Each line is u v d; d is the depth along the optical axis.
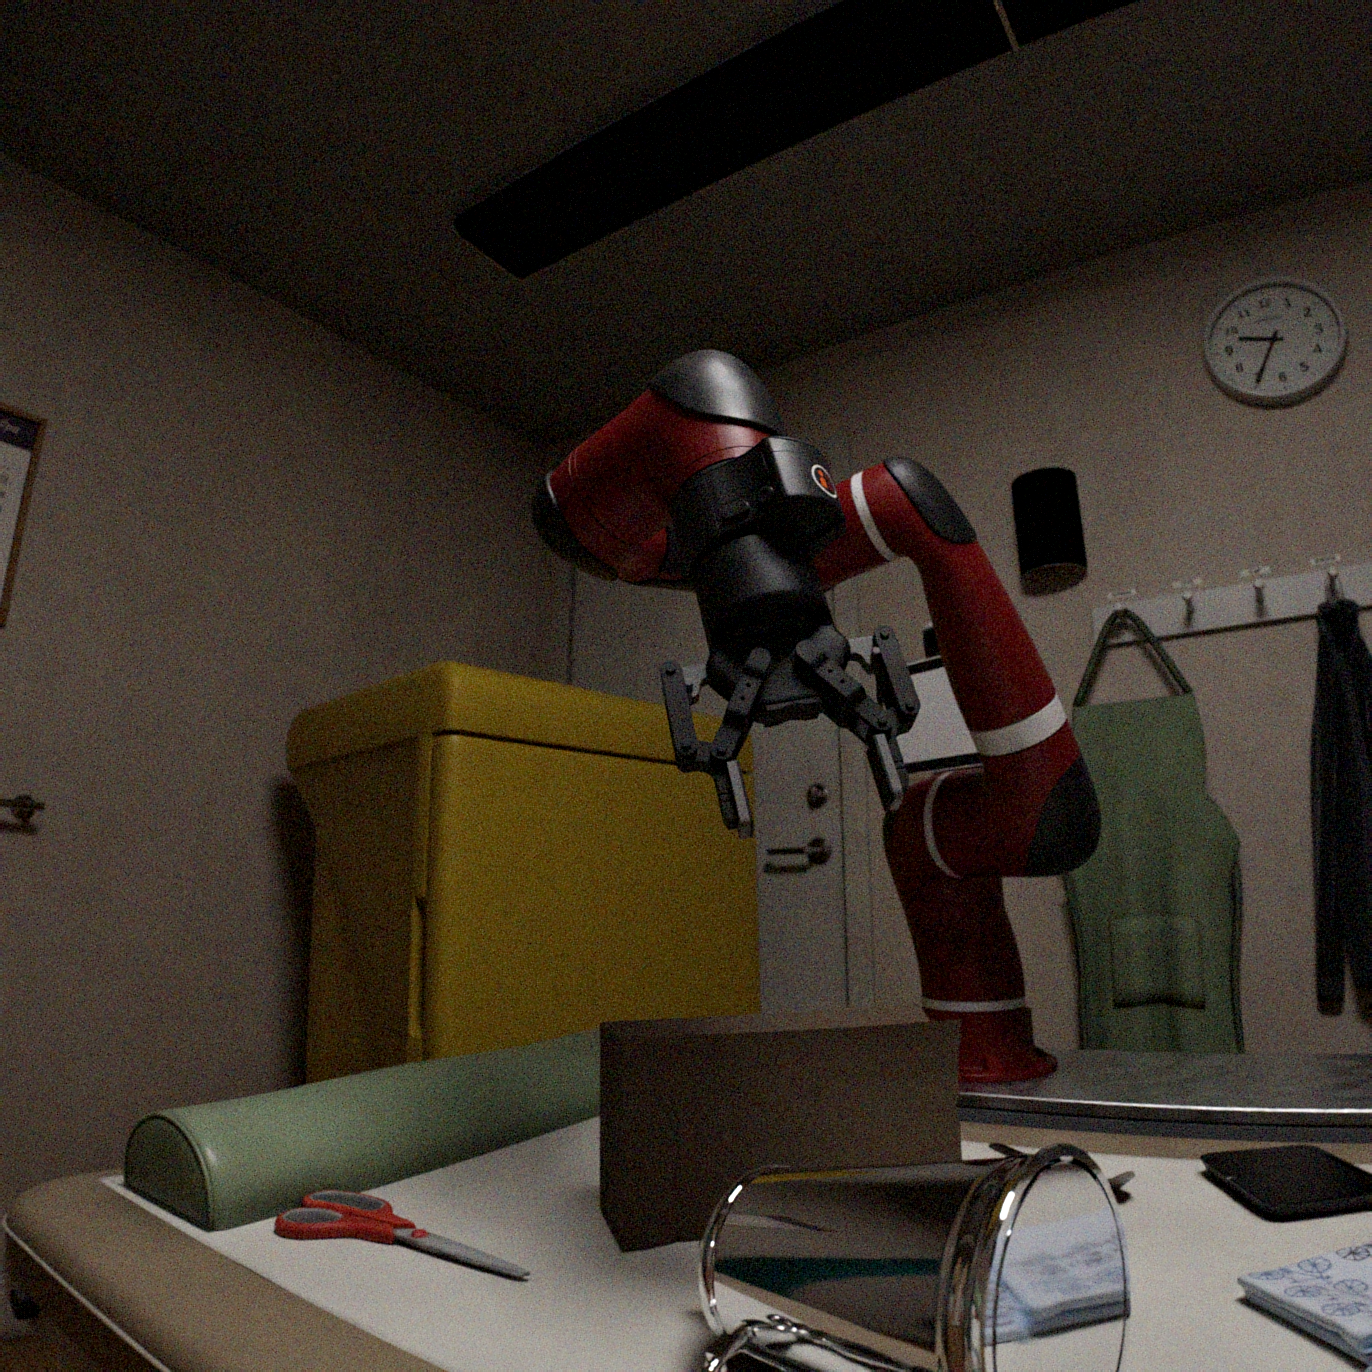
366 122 1.651
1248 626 1.744
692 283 2.189
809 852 2.141
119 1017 1.651
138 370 1.861
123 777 1.740
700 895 1.816
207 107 1.573
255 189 1.804
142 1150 0.584
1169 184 1.810
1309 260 1.786
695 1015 1.741
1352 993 1.510
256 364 2.127
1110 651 1.893
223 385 2.043
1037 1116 0.924
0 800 1.470
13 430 1.614
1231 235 1.893
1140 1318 0.413
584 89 1.602
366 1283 0.474
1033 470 1.974
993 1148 0.733
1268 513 1.758
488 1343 0.411
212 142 1.662
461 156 1.756
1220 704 1.747
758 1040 0.601
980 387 2.183
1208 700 1.762
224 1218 0.534
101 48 1.401
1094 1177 0.361
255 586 2.063
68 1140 1.516
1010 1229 0.301
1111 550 1.931
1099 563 1.941
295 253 2.019
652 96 1.622
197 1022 1.789
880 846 2.102
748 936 1.907
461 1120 0.732
